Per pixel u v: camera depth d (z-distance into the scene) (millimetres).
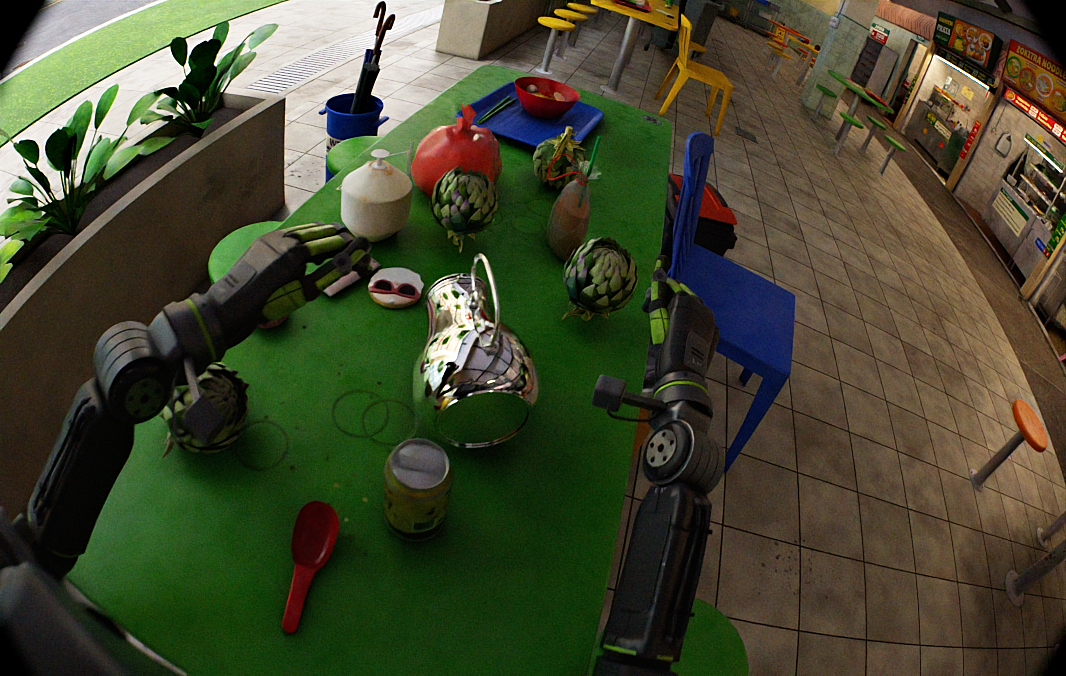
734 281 1654
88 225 1177
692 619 869
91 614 146
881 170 5050
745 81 6042
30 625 86
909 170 6027
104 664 93
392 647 474
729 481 1679
